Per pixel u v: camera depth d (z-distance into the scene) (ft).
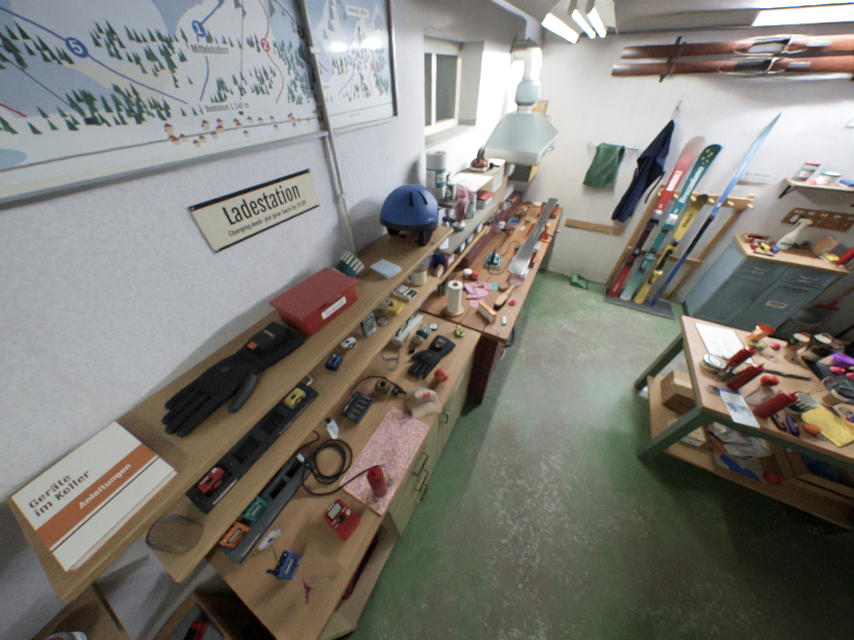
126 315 1.725
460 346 4.961
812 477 4.882
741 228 8.261
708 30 6.431
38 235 1.334
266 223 2.330
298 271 2.807
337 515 3.016
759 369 4.335
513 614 4.450
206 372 1.981
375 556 4.754
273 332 2.206
